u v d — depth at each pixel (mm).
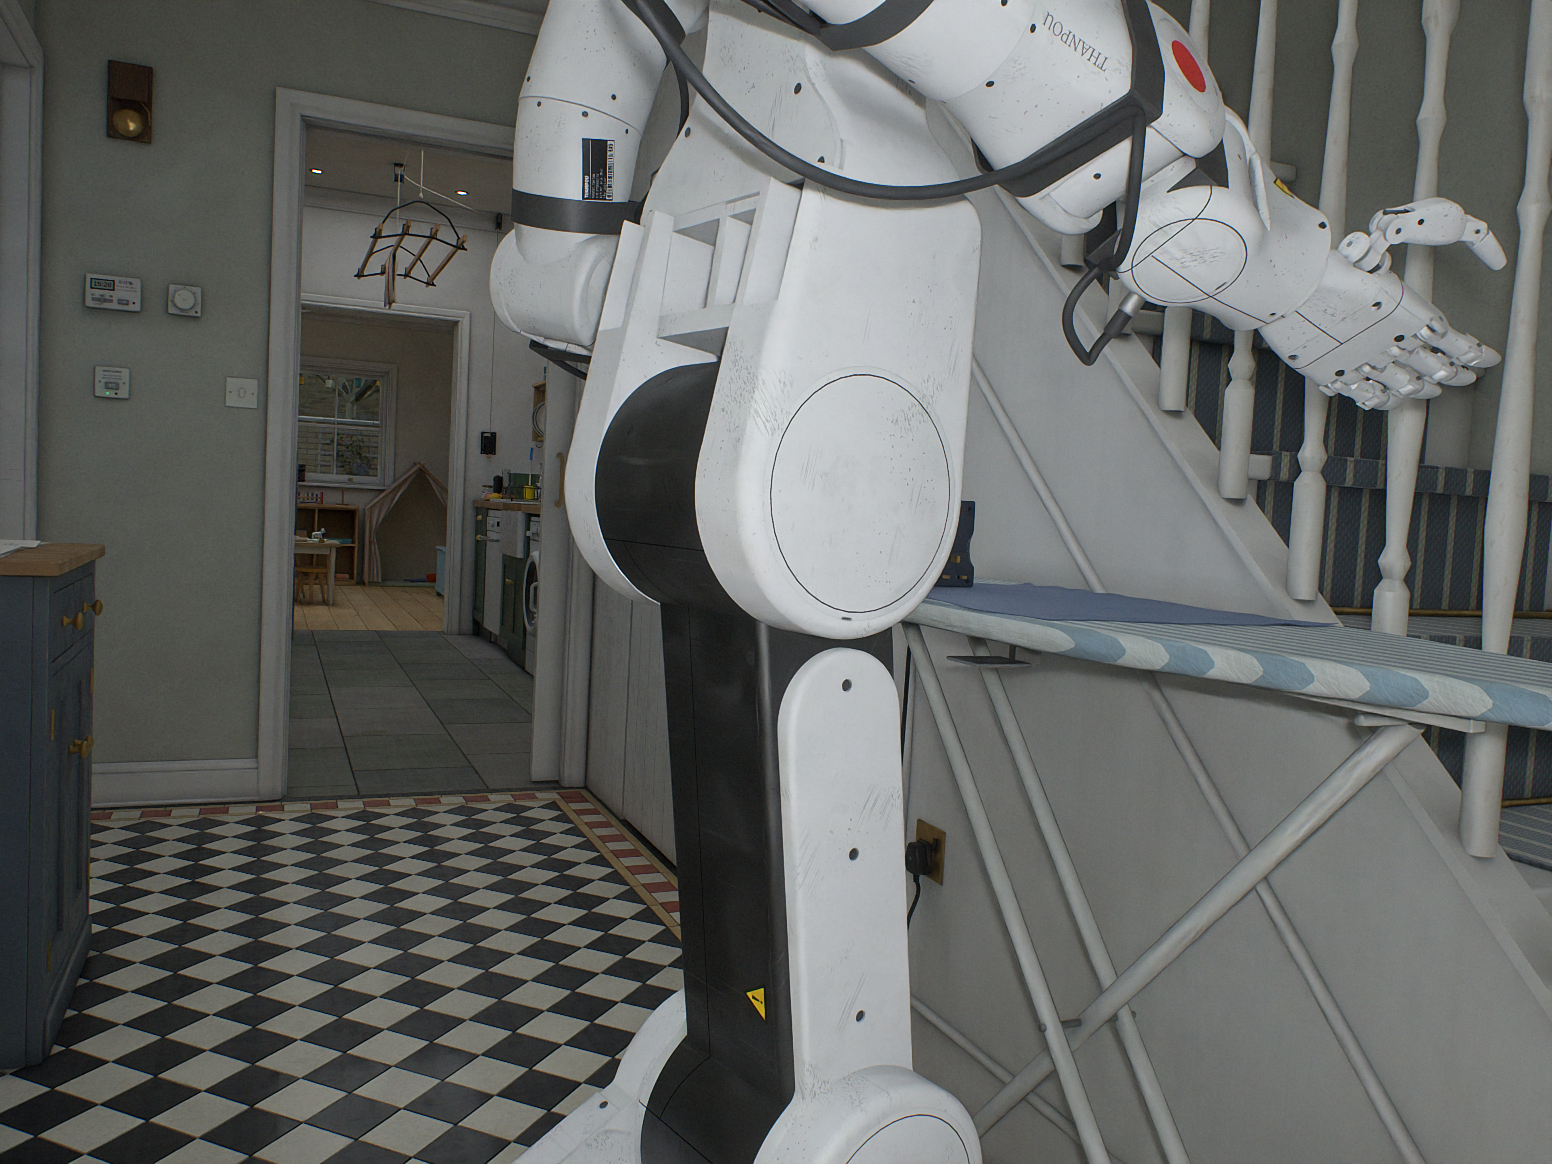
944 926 1906
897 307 635
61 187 3319
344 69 3578
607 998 2320
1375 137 2241
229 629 3572
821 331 606
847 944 696
